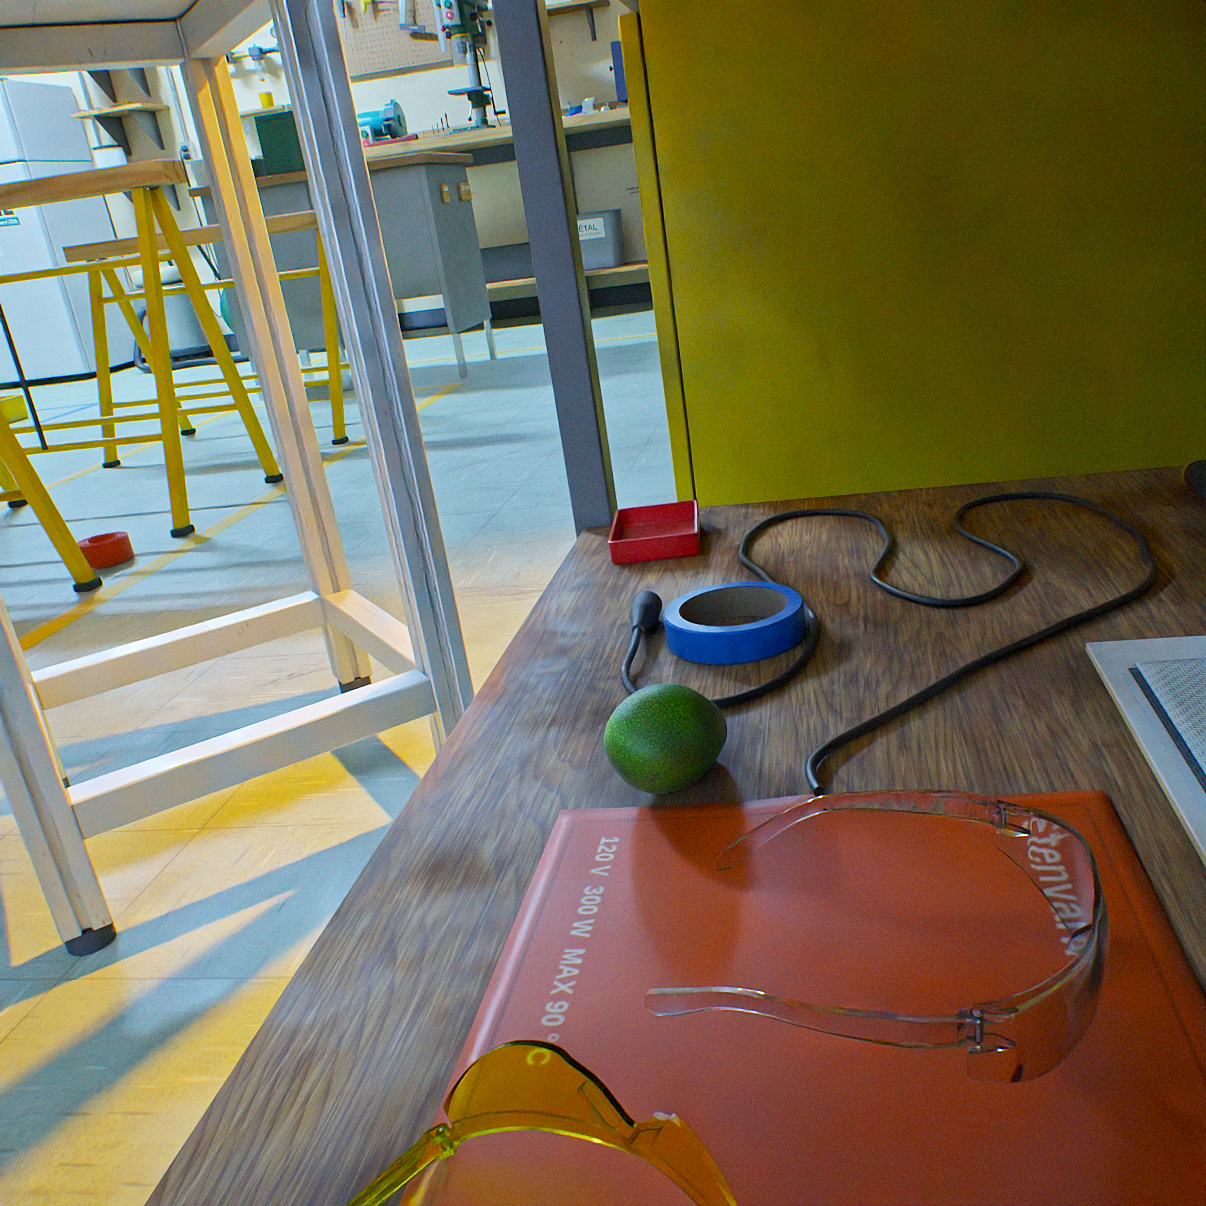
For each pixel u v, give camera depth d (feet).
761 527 3.343
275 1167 1.285
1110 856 1.615
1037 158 3.360
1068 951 1.439
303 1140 1.318
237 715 4.566
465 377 13.235
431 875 1.818
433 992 1.540
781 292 3.615
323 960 1.642
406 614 3.494
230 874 3.409
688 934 1.576
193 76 3.751
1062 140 3.332
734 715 2.216
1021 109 3.318
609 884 1.717
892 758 1.975
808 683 2.309
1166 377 3.536
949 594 2.667
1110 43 3.222
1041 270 3.474
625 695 2.373
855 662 2.375
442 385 12.883
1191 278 3.419
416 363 15.260
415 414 3.242
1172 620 2.361
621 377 11.686
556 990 1.501
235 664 5.130
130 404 10.533
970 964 1.441
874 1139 1.203
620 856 1.786
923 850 1.691
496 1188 1.209
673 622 2.517
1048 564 2.766
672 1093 1.303
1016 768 1.888
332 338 10.114
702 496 3.910
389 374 3.196
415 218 12.568
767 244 3.566
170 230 7.724
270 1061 1.453
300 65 2.859
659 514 3.517
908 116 3.370
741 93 3.415
